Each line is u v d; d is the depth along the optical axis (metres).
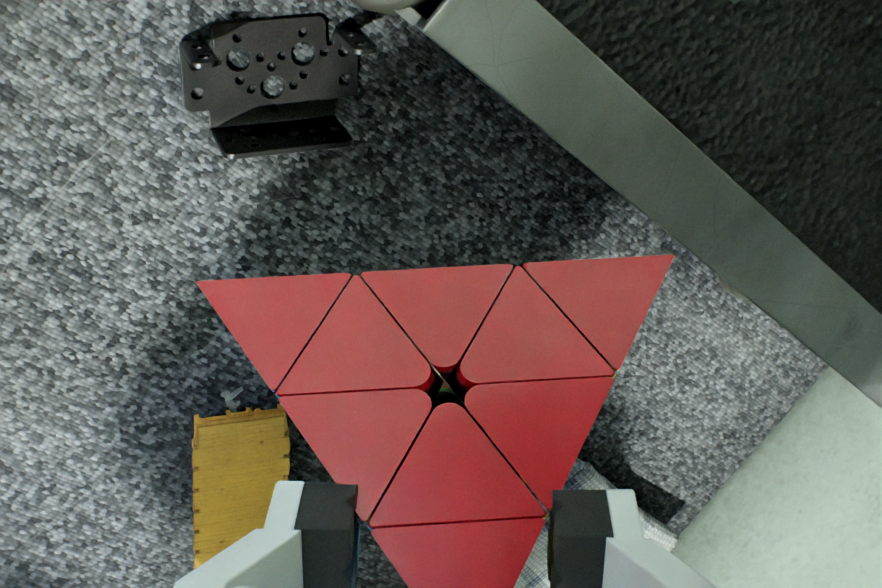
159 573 0.485
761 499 0.565
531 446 0.224
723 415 0.555
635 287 0.244
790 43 0.296
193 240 0.421
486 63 0.269
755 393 0.556
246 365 0.453
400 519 0.215
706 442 0.560
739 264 0.323
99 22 0.375
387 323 0.239
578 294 0.243
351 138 0.398
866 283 0.344
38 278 0.408
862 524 0.522
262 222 0.427
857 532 0.522
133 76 0.387
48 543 0.460
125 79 0.386
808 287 0.336
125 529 0.469
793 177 0.316
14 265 0.403
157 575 0.485
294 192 0.426
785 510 0.553
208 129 0.404
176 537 0.479
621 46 0.280
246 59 0.397
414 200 0.444
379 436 0.225
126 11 0.376
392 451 0.223
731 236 0.317
